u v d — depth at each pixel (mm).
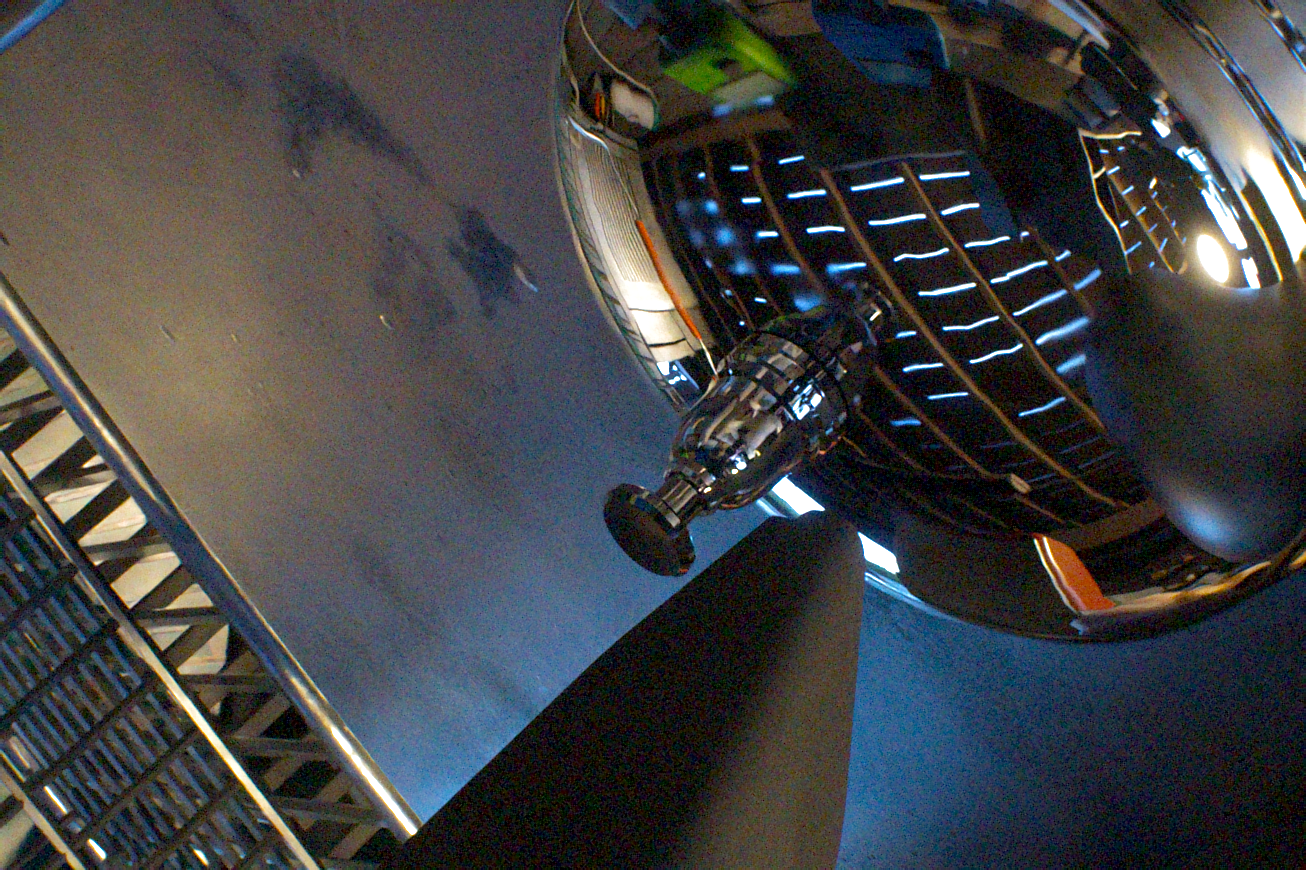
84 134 321
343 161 276
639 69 152
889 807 288
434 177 264
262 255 307
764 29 142
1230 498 145
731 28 144
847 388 152
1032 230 137
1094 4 134
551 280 261
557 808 56
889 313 145
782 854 68
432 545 330
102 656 630
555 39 163
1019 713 253
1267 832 220
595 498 287
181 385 355
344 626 374
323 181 282
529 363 277
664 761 59
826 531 75
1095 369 140
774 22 142
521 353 276
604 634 310
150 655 598
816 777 72
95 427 543
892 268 143
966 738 264
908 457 153
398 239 279
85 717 685
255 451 352
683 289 158
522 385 281
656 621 69
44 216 350
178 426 367
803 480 163
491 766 59
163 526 551
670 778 58
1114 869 261
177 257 326
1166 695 232
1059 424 144
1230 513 146
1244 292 136
